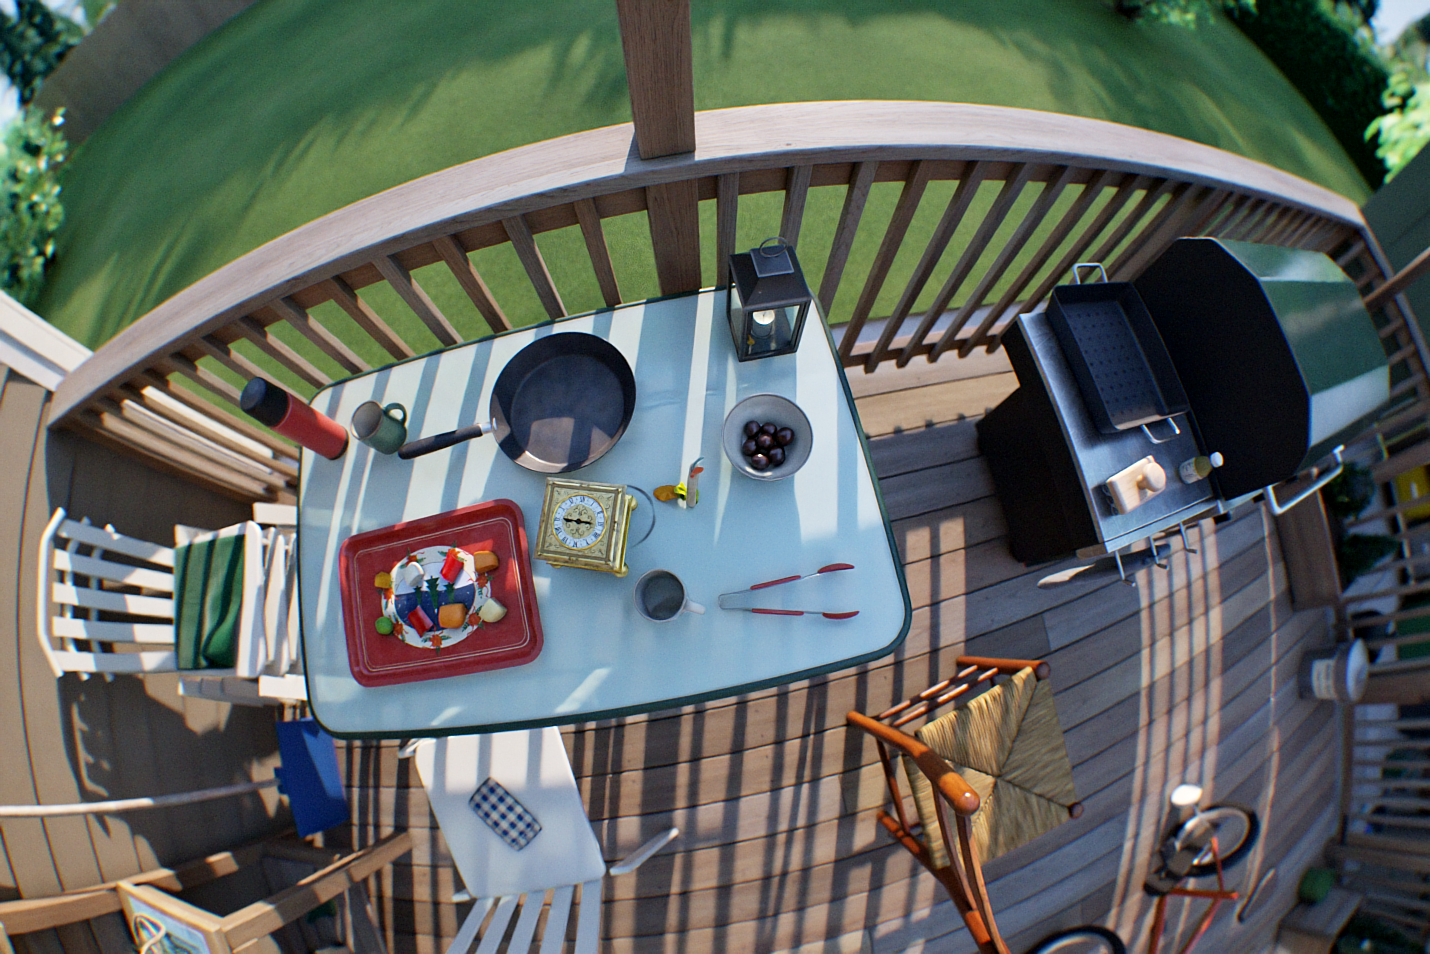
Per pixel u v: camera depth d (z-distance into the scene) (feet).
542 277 3.006
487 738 3.379
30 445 1.831
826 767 4.526
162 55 11.388
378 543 2.820
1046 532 4.264
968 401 5.636
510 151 2.399
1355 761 3.242
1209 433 2.296
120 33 8.284
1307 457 1.618
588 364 3.149
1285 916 2.950
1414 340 2.501
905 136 2.417
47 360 2.015
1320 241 3.466
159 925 1.325
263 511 3.380
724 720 4.682
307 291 2.522
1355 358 1.611
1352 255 3.252
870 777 4.480
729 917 4.050
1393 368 3.014
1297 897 3.022
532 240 2.724
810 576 2.693
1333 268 1.903
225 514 4.511
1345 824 2.968
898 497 5.313
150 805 2.019
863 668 4.809
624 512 2.748
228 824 3.112
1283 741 4.086
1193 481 2.269
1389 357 2.998
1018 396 4.363
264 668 2.968
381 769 4.438
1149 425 2.445
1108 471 2.365
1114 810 4.161
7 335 1.490
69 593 1.968
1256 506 5.186
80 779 1.601
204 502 4.176
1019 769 3.165
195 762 3.058
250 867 3.096
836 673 4.801
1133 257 4.092
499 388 2.986
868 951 3.866
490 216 2.338
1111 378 2.517
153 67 11.568
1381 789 3.204
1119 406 2.465
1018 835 2.981
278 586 3.401
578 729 4.650
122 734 2.280
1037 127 2.521
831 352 3.187
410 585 2.688
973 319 6.083
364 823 4.225
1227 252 1.853
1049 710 3.287
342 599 2.665
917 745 3.010
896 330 4.641
